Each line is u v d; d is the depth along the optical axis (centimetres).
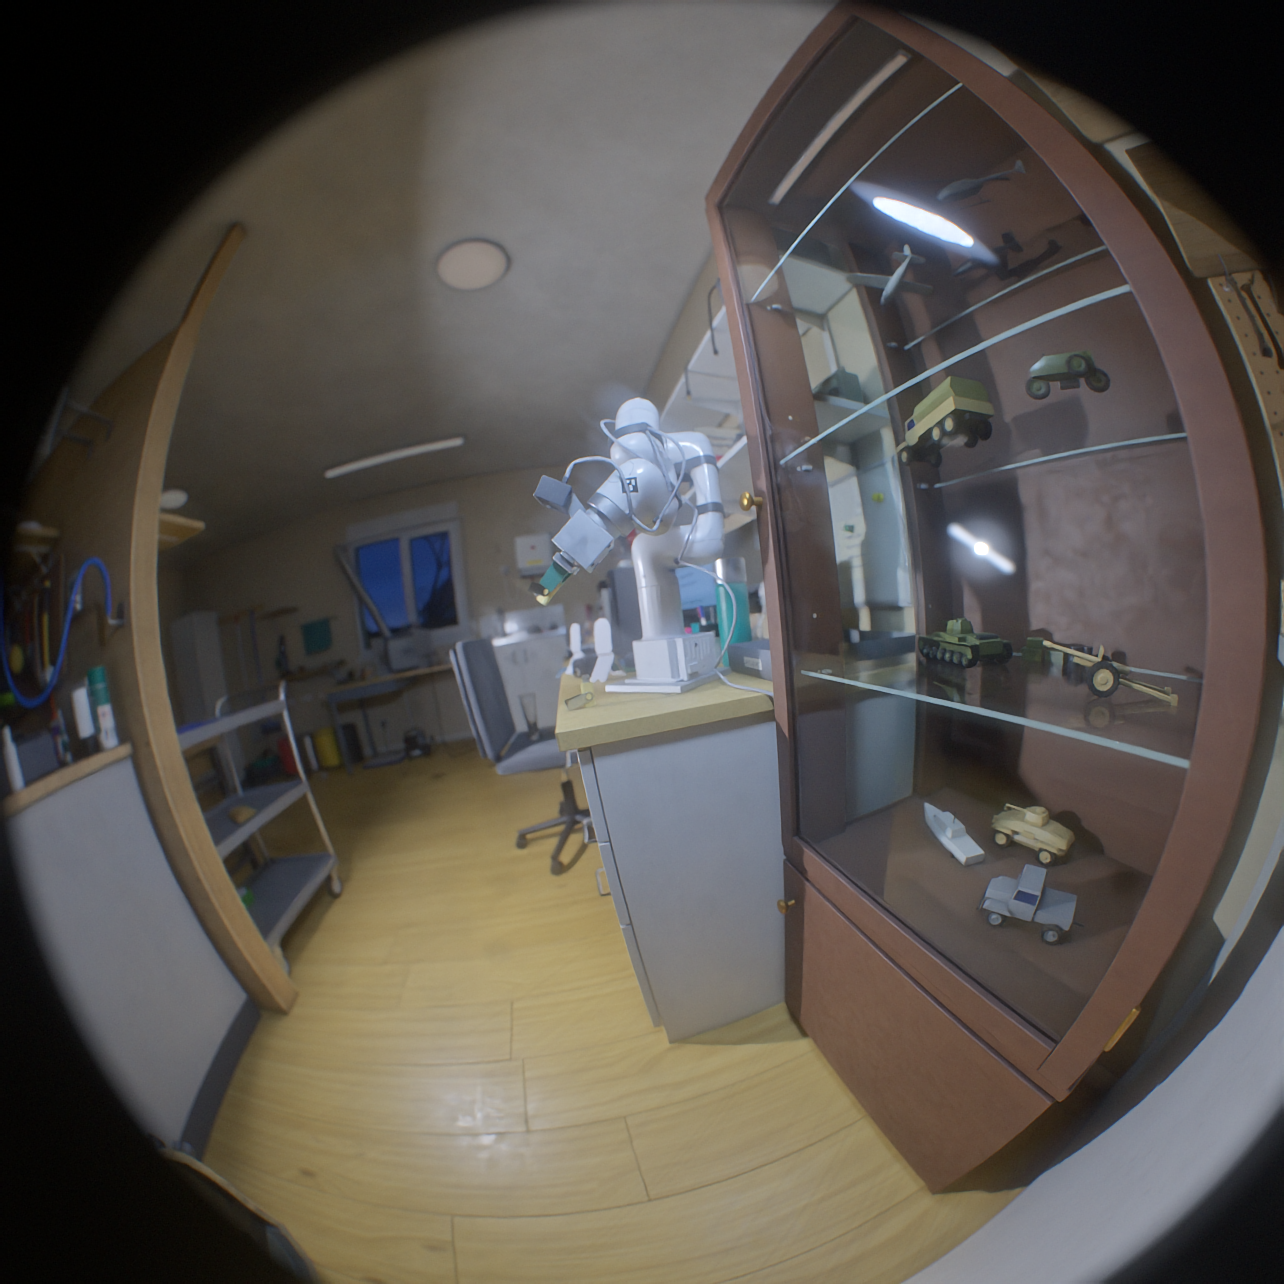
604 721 53.4
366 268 60.7
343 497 250.1
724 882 64.2
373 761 288.3
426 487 294.6
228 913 46.7
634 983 86.2
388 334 104.1
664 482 52.4
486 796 211.5
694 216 84.1
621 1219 27.8
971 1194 21.4
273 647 258.7
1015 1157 24.3
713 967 67.2
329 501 244.5
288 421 121.7
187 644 182.3
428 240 62.9
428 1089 47.7
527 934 104.2
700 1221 28.0
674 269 115.7
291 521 242.5
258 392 85.3
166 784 37.2
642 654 72.1
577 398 222.3
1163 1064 12.1
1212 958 17.9
